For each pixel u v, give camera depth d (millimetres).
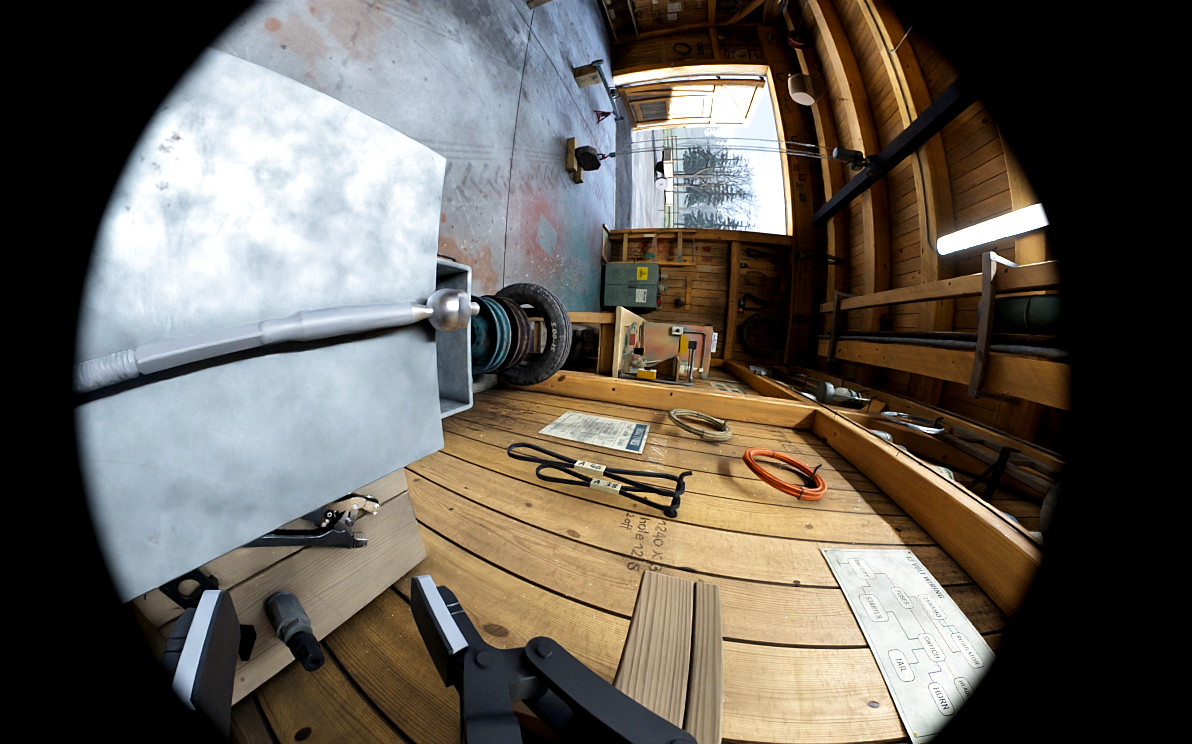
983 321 452
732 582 376
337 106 78
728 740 133
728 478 747
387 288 154
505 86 1255
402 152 131
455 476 715
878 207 1448
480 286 1578
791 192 2782
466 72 942
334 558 237
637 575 417
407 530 358
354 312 119
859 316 2180
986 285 405
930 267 946
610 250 4308
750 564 411
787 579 354
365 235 129
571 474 707
